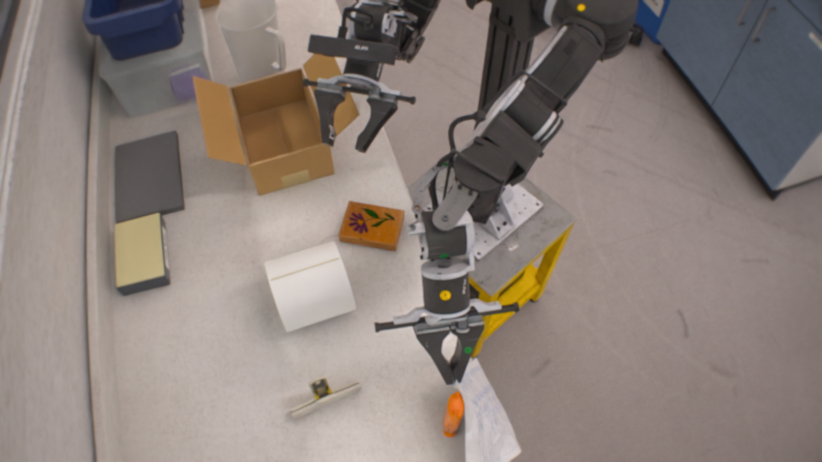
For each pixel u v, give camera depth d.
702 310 1.835
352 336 0.870
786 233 1.995
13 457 0.510
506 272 1.387
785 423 1.615
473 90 2.371
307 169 0.997
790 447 1.573
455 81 2.399
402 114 2.299
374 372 0.840
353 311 0.892
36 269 0.709
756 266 1.921
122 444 0.771
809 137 1.736
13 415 0.537
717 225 2.015
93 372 0.772
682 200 2.075
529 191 1.514
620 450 1.599
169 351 0.854
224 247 0.953
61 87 0.939
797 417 1.623
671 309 1.839
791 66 1.731
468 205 0.655
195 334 0.870
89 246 0.885
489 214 0.708
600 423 1.644
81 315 0.821
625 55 2.503
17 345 0.589
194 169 1.042
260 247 0.953
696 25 2.144
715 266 1.923
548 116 0.743
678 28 2.258
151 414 0.800
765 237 1.986
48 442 0.612
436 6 1.028
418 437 0.788
